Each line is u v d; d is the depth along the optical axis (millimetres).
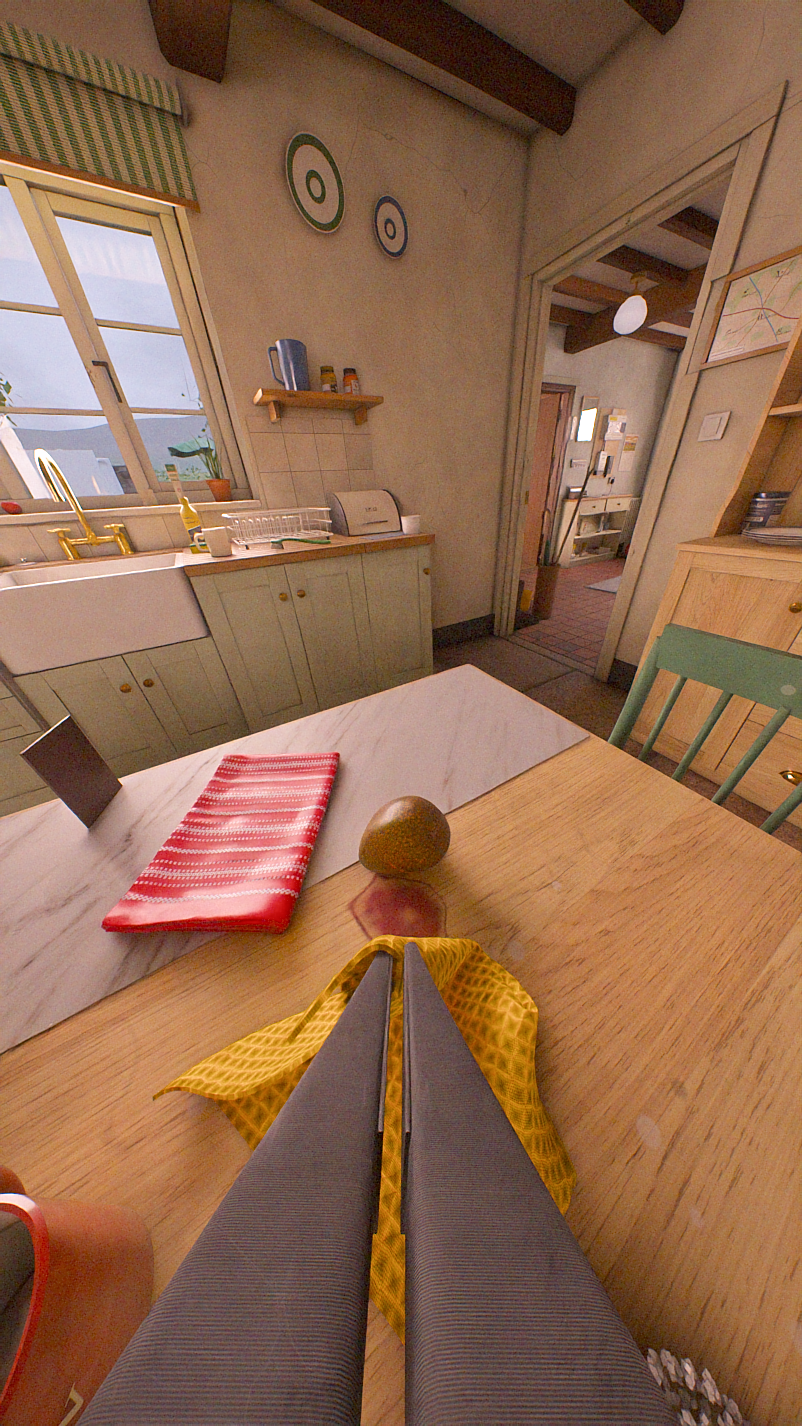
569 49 1253
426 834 302
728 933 283
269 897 305
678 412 1414
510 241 1710
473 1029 213
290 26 1128
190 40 998
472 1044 205
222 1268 53
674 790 413
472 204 1572
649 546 1674
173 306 1440
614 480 4787
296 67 1170
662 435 1495
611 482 4793
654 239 2295
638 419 4590
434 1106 80
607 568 4726
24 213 1167
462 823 388
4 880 354
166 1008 259
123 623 1175
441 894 322
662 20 1117
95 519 1411
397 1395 145
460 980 257
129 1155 202
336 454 1734
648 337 3732
